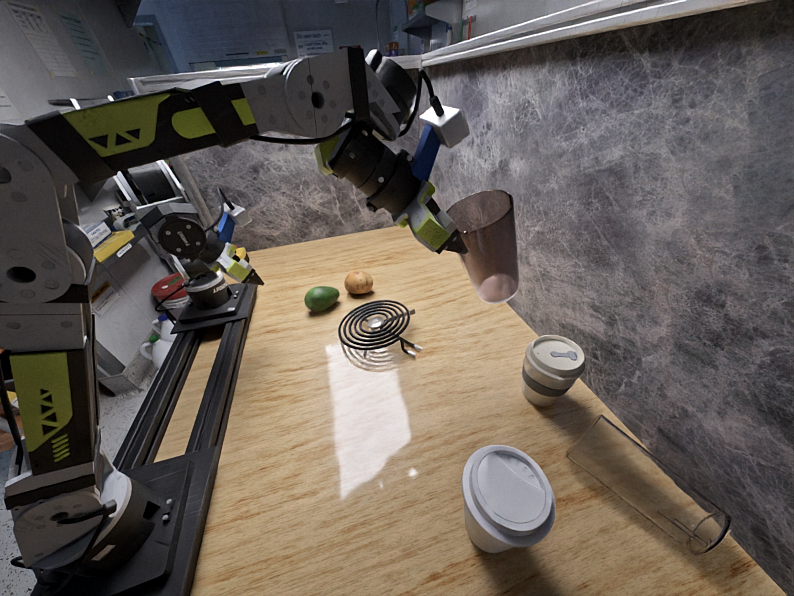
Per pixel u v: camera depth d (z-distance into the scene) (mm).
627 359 444
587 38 394
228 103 199
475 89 677
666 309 373
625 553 350
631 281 411
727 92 274
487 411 514
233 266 486
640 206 376
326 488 433
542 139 513
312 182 1021
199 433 477
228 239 535
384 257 999
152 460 479
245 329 721
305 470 455
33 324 197
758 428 306
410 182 317
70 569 293
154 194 426
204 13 3117
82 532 291
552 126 485
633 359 434
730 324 311
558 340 488
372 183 307
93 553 297
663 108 328
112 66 1887
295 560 368
